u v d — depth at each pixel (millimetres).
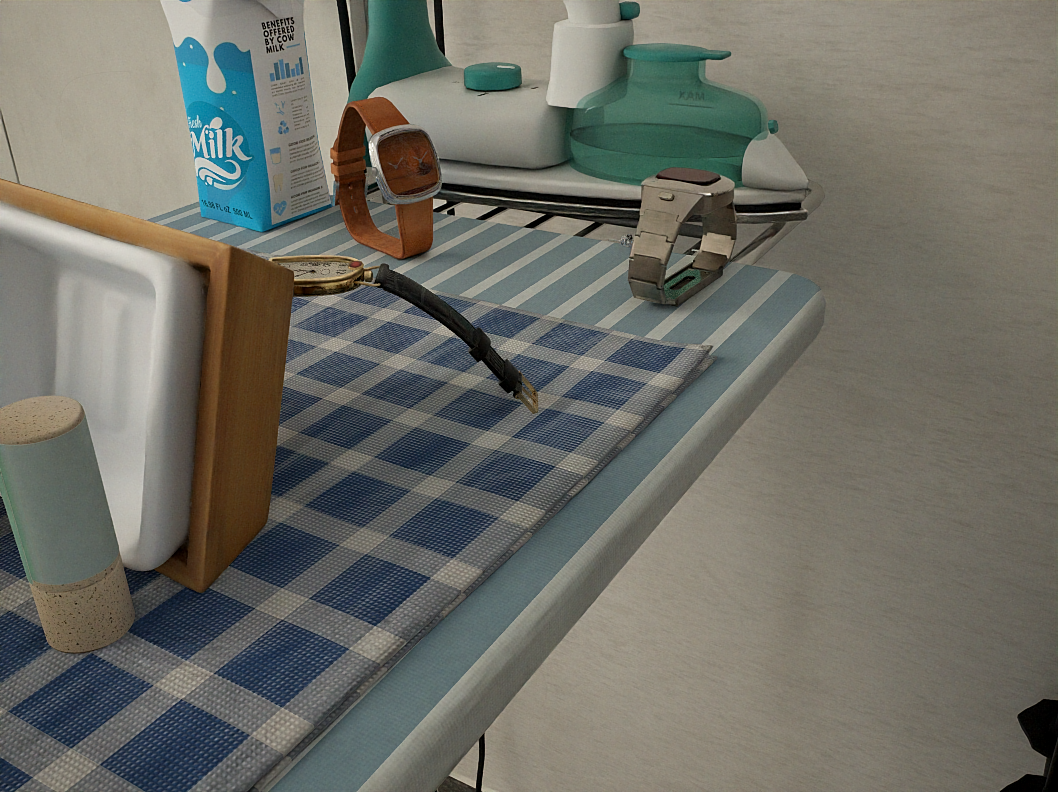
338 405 385
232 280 267
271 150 557
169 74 978
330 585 289
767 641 911
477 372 406
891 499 792
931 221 693
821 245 739
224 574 296
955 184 676
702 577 919
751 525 869
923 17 646
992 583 777
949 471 759
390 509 323
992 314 697
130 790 227
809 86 698
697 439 366
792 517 845
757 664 927
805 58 692
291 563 299
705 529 896
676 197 446
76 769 233
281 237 565
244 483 297
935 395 741
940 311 714
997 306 693
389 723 247
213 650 267
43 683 259
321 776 233
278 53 543
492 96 629
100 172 1089
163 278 259
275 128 554
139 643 271
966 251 689
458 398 387
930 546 791
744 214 580
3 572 299
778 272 500
